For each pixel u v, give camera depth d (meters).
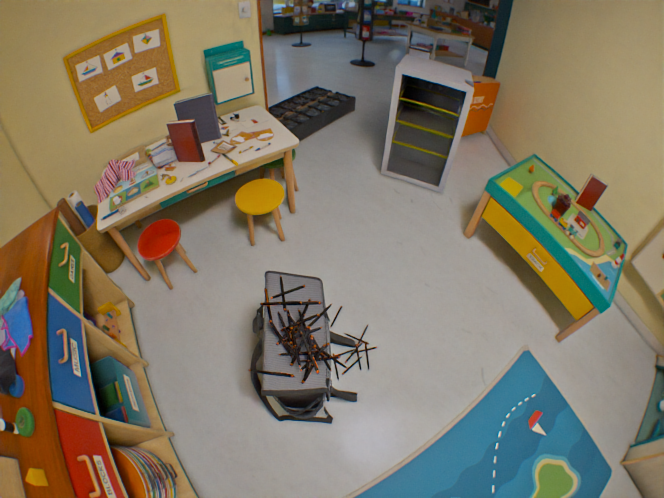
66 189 1.271
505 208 1.359
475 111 2.273
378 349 1.305
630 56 0.693
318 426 1.074
